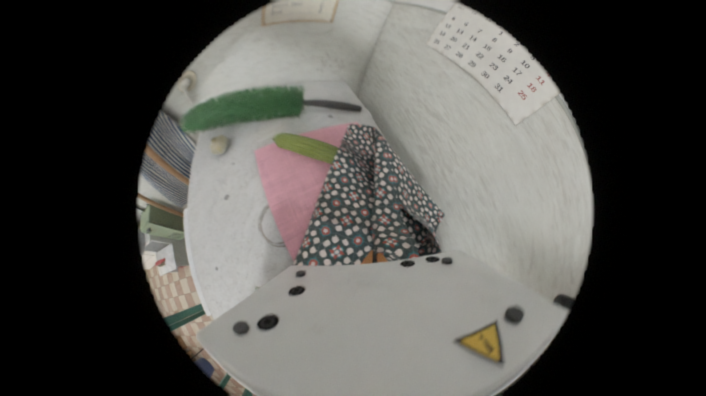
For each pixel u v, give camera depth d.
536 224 0.128
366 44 0.258
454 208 0.313
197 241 0.125
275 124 0.233
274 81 0.276
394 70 0.279
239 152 0.192
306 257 0.143
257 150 0.203
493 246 0.229
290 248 0.184
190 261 0.117
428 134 0.303
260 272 0.161
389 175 0.196
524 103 0.080
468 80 0.147
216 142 0.149
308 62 0.268
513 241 0.180
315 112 0.275
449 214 0.333
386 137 0.456
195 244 0.121
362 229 0.177
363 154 0.271
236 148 0.191
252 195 0.186
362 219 0.184
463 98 0.180
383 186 0.190
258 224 0.179
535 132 0.088
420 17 0.097
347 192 0.196
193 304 0.396
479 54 0.088
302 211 0.205
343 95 0.328
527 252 0.149
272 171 0.204
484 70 0.105
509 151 0.149
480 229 0.256
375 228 0.163
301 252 0.149
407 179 0.224
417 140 0.343
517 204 0.162
